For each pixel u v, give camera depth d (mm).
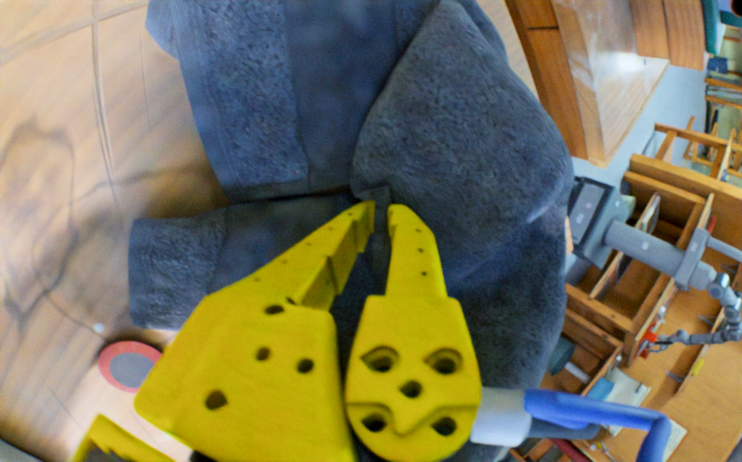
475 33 95
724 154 1864
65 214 80
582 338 2326
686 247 1732
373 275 122
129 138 85
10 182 64
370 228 122
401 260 89
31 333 81
